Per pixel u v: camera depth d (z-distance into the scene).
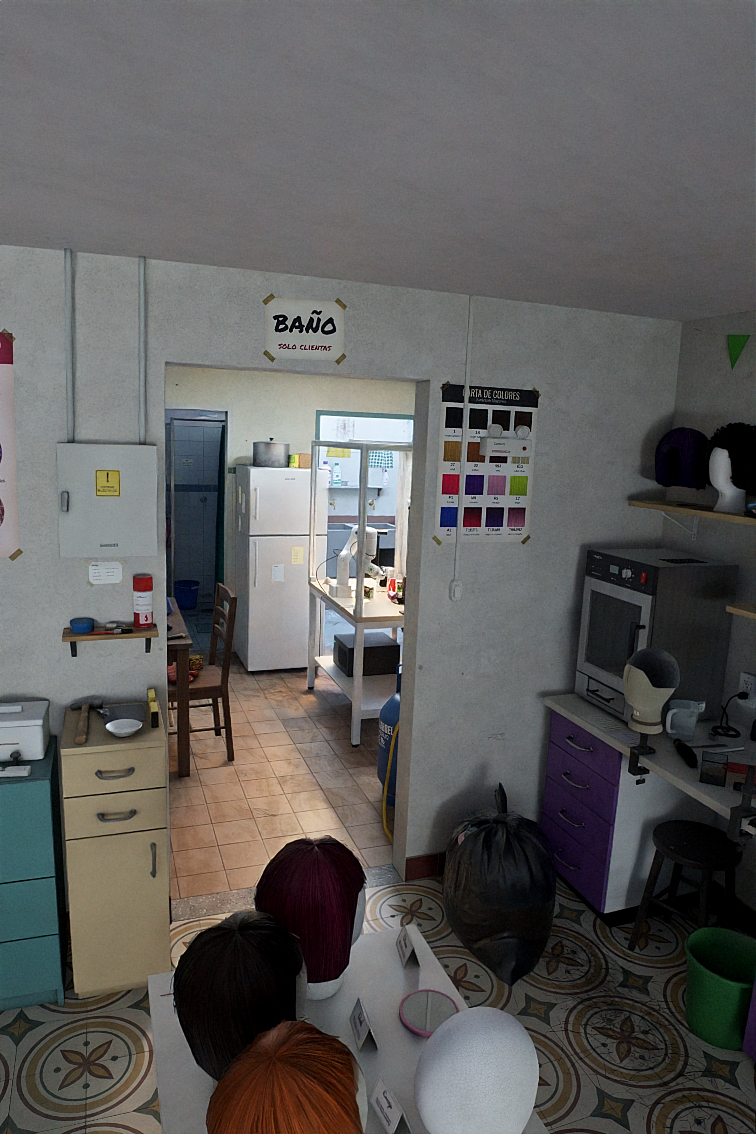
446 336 2.712
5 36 0.985
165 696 2.585
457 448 2.803
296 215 1.806
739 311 2.757
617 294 2.576
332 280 2.533
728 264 2.075
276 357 2.513
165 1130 1.104
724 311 2.775
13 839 2.138
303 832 3.423
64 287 2.254
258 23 0.945
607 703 2.861
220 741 4.396
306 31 0.961
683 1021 2.333
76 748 2.139
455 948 2.662
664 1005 2.403
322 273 2.453
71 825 2.180
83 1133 1.863
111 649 2.493
